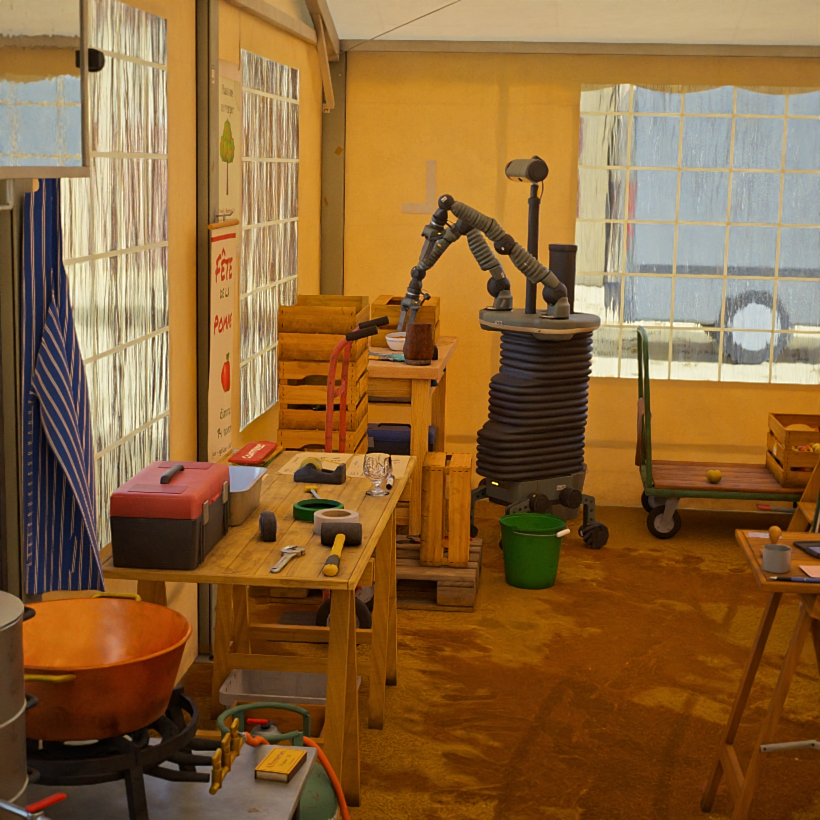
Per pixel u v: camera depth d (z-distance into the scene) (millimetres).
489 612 5696
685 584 6138
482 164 7327
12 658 2004
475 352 7488
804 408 7369
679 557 6566
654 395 7437
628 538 6887
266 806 2591
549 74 7227
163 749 2448
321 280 7445
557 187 7314
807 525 7213
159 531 3406
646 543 6801
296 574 3410
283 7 6258
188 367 4849
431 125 7321
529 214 6459
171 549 3413
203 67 4779
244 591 4784
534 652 5236
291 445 5695
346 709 3822
